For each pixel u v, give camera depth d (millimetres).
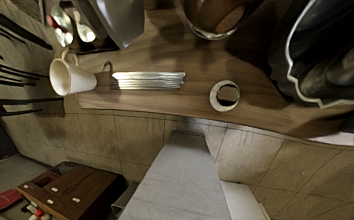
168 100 303
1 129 1969
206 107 287
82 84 265
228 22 129
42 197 978
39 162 2151
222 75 240
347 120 197
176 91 286
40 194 1006
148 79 287
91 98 355
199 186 377
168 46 236
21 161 2118
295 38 163
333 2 142
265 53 190
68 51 205
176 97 294
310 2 108
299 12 118
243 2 101
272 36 157
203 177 424
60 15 197
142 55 259
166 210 285
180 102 298
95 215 1090
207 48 219
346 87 162
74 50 278
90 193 1131
